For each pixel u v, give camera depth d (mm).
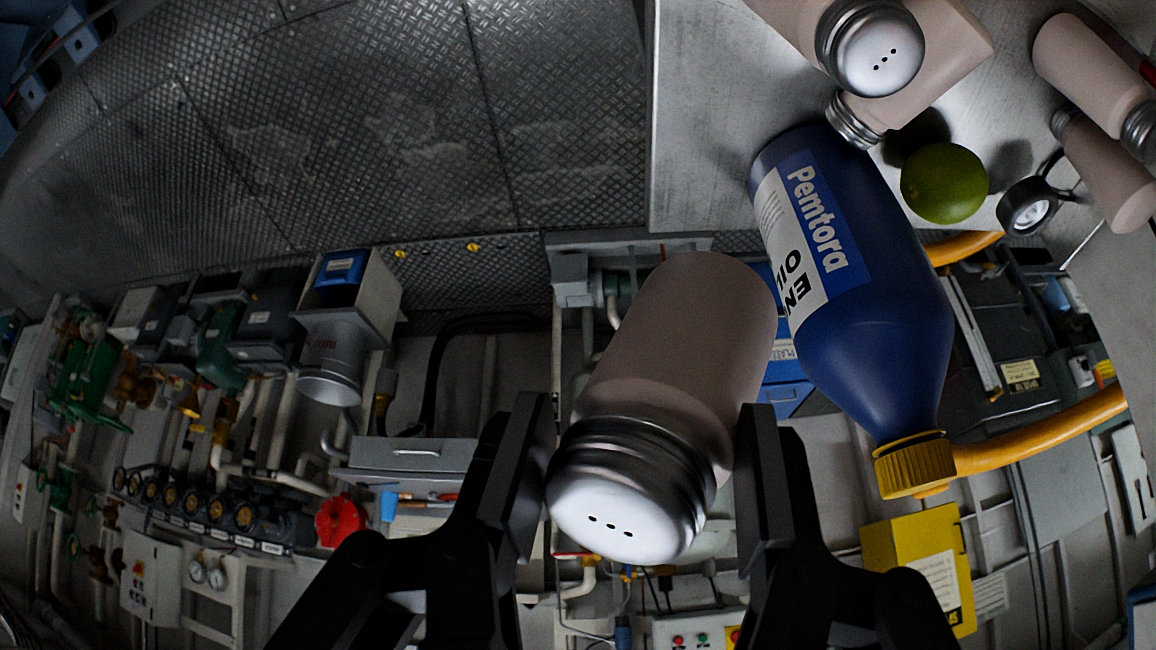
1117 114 139
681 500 87
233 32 791
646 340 121
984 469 833
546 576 1582
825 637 56
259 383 2049
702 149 286
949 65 170
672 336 120
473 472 91
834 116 233
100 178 1011
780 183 259
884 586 61
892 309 187
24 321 1627
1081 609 1144
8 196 813
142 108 863
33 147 723
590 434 97
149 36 683
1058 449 1611
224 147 1096
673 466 89
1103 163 189
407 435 1590
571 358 2117
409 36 940
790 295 240
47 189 920
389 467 1159
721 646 969
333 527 1331
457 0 880
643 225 1612
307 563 1548
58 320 1475
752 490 85
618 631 1058
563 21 960
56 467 1321
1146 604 116
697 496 90
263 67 909
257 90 964
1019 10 171
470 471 91
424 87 1074
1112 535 1292
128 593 880
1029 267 1624
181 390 1346
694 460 96
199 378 1355
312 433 1902
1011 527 1508
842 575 69
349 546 70
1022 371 1345
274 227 1443
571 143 1286
